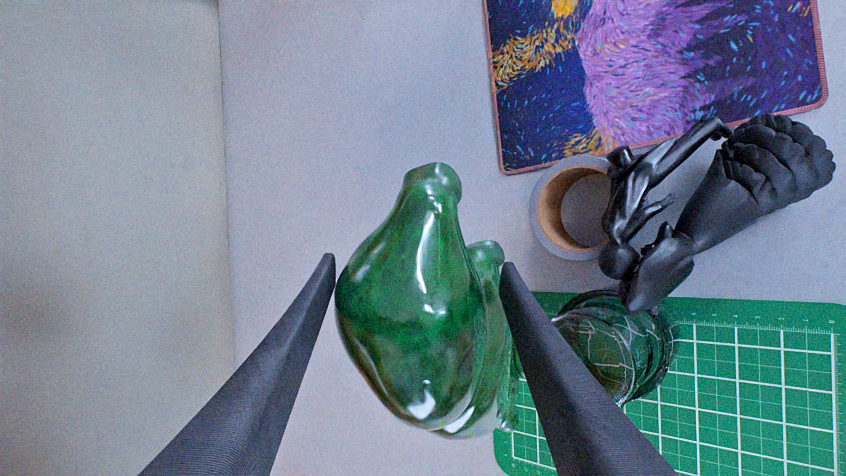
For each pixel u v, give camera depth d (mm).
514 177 426
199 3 709
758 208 279
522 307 114
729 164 284
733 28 318
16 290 529
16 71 534
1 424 517
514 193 427
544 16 400
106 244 602
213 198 720
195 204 697
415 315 115
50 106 558
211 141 719
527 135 414
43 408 547
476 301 127
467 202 458
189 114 693
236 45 704
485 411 138
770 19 305
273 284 666
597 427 74
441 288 118
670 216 348
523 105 415
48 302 553
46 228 553
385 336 116
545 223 369
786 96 301
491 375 136
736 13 316
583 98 382
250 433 70
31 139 543
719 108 324
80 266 579
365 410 558
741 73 316
